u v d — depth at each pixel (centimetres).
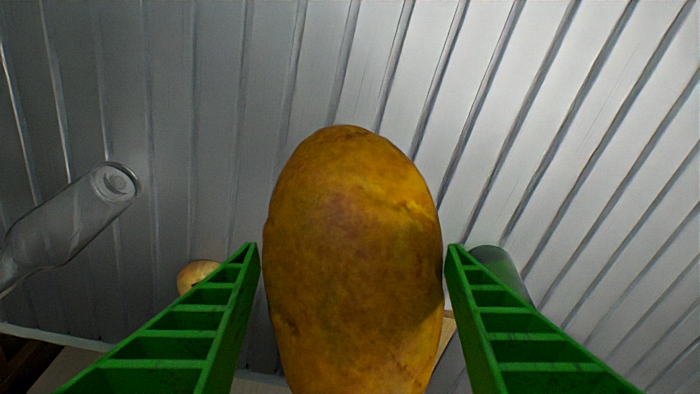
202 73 40.9
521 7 36.4
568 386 10.3
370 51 38.9
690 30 36.5
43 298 59.5
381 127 42.9
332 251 12.9
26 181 48.9
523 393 10.5
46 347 190.9
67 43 40.0
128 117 43.8
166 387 10.4
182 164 46.5
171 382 10.3
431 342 13.7
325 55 39.3
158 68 40.8
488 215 48.0
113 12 38.3
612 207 46.6
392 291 12.9
